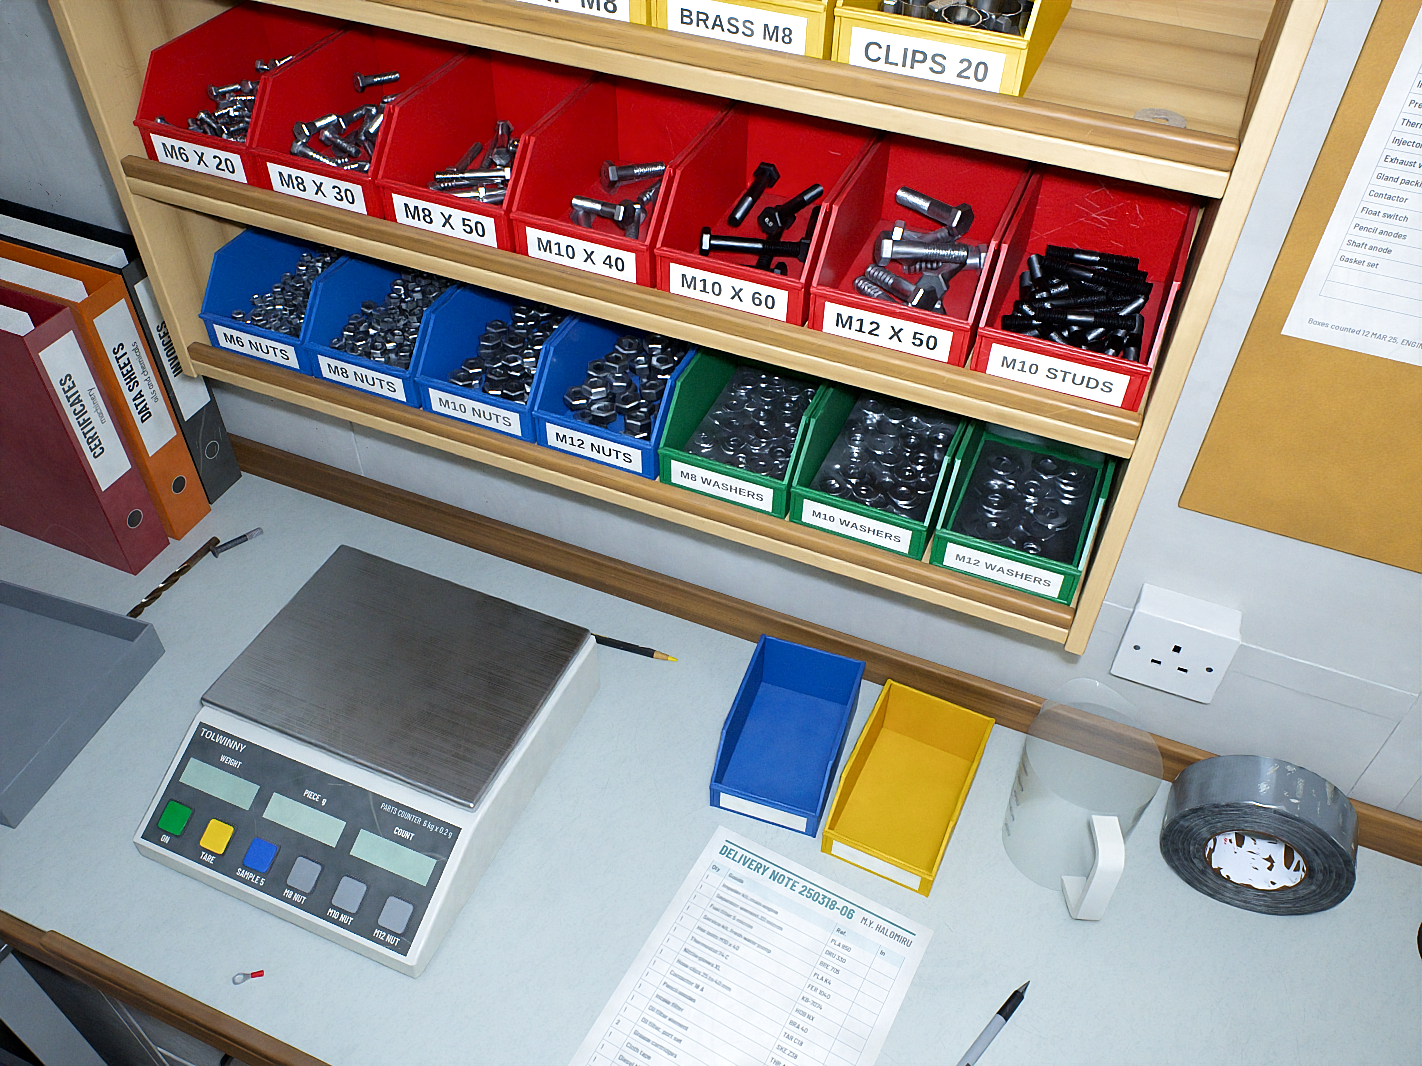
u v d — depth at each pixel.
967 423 0.862
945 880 1.055
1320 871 0.972
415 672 1.078
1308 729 1.048
